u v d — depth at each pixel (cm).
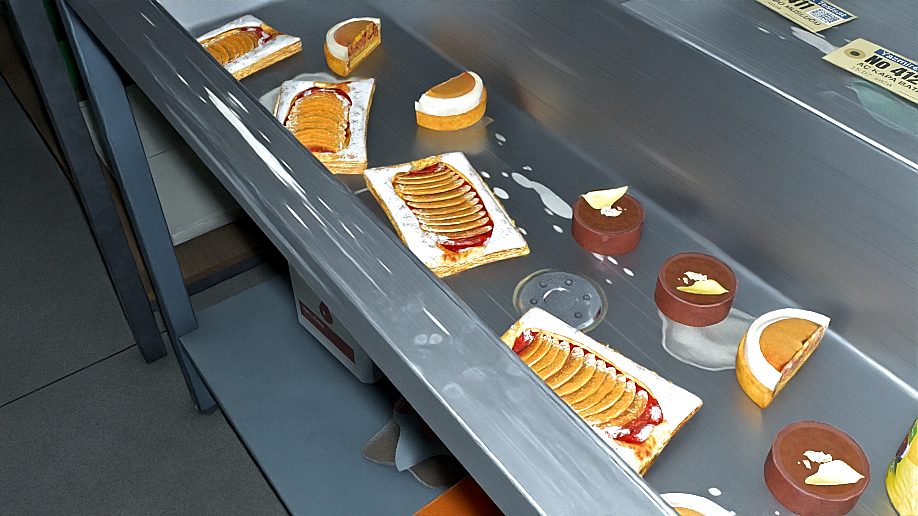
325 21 102.9
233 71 92.6
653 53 70.9
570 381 61.7
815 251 65.0
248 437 125.0
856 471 55.1
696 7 72.0
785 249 67.3
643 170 77.2
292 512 116.3
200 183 174.4
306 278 53.2
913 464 53.2
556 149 84.2
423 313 47.0
